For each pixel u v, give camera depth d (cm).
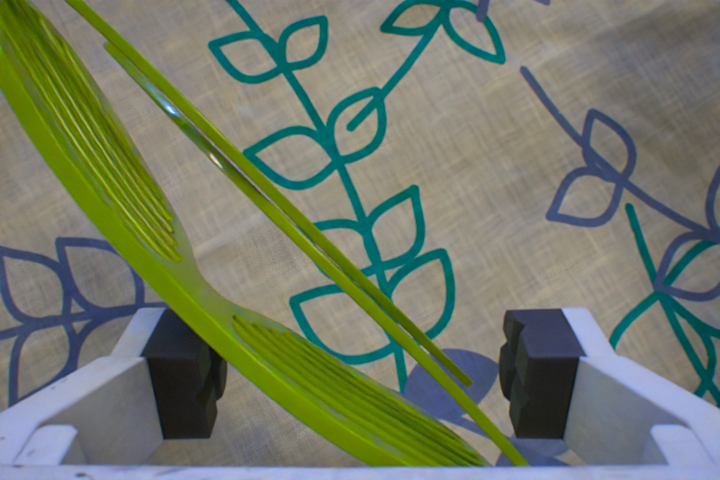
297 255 20.2
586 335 10.1
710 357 20.0
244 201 20.4
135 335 10.1
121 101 20.7
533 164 20.7
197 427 10.3
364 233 20.3
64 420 8.4
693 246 20.5
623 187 20.7
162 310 10.9
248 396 19.6
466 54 21.2
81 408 8.6
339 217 20.4
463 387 19.8
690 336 20.1
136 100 20.7
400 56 21.1
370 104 20.9
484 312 20.1
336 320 20.0
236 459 19.3
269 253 20.2
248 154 20.6
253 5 21.3
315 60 21.0
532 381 9.9
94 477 6.3
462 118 20.9
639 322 20.1
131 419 9.6
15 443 7.7
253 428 19.5
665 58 21.3
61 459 7.5
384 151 20.7
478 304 20.1
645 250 20.4
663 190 20.7
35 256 20.0
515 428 10.5
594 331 10.2
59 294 19.9
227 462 19.3
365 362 19.8
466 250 20.3
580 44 21.3
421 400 19.7
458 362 19.9
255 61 21.0
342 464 19.4
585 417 9.8
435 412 19.6
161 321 10.5
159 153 20.5
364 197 20.5
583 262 20.3
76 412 8.6
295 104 20.8
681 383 19.9
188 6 21.2
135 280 20.0
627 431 9.0
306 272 20.1
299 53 21.1
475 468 6.6
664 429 7.9
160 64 20.9
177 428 10.3
